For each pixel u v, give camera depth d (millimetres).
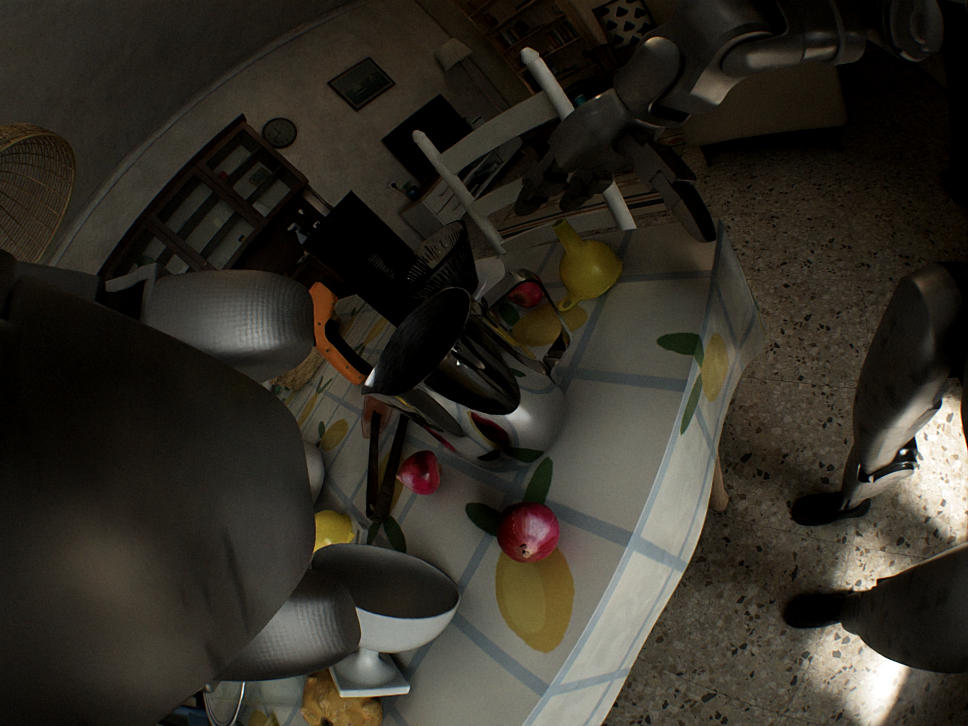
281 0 1454
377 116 2818
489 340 197
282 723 211
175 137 1695
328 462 455
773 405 751
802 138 1080
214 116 1865
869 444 247
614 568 166
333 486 409
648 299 261
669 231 287
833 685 280
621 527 179
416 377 260
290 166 2110
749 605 533
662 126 190
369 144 2822
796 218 950
